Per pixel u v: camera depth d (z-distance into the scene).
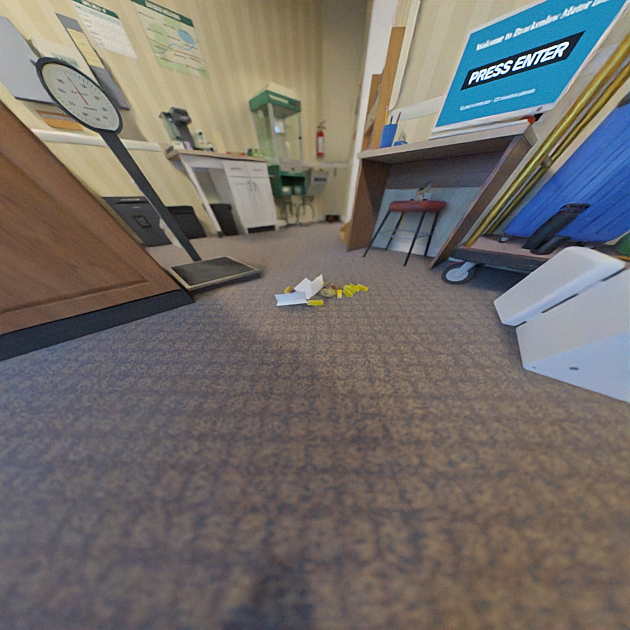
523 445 0.350
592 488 0.298
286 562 0.242
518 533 0.260
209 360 0.541
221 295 0.895
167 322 0.708
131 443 0.361
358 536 0.259
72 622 0.209
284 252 1.553
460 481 0.307
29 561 0.245
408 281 1.008
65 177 0.413
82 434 0.376
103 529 0.268
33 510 0.285
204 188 1.997
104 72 1.236
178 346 0.593
